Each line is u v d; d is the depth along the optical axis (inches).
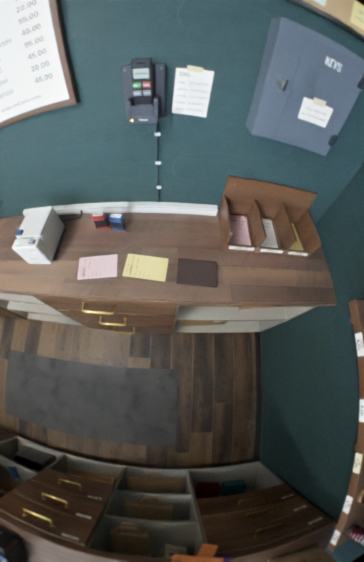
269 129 15.52
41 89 12.24
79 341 56.29
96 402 48.83
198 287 26.39
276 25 5.88
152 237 29.52
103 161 23.22
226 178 25.55
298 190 24.86
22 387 48.24
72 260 27.69
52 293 25.54
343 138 15.46
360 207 19.96
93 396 49.48
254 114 14.88
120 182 26.85
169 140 20.60
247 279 27.04
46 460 32.90
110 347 56.06
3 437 33.80
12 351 52.81
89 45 9.24
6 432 37.50
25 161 21.15
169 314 33.24
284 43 6.96
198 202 30.42
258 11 5.50
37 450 36.65
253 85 13.11
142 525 17.50
